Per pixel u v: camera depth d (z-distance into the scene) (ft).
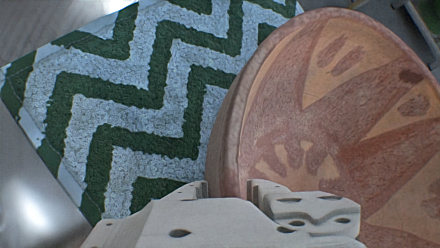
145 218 0.271
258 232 0.237
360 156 0.918
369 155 0.913
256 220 0.254
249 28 0.944
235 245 0.222
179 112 0.783
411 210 0.849
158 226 0.251
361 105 0.883
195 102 0.809
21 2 0.687
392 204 0.877
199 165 0.773
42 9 0.705
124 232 0.289
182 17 0.851
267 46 0.559
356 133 0.911
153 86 0.770
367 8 5.803
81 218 0.644
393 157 0.892
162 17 0.825
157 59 0.791
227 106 0.524
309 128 0.893
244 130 0.769
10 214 0.586
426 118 0.834
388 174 0.896
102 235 0.294
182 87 0.803
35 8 0.699
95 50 0.726
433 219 0.810
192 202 0.293
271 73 0.730
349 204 0.271
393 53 0.784
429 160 0.845
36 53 0.665
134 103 0.739
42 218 0.611
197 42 0.853
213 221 0.256
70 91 0.681
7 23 0.664
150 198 0.704
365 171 0.915
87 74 0.706
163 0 0.838
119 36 0.760
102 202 0.657
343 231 0.244
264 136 0.826
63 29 0.718
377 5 5.998
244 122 0.758
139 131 0.729
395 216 0.863
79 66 0.702
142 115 0.741
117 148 0.698
